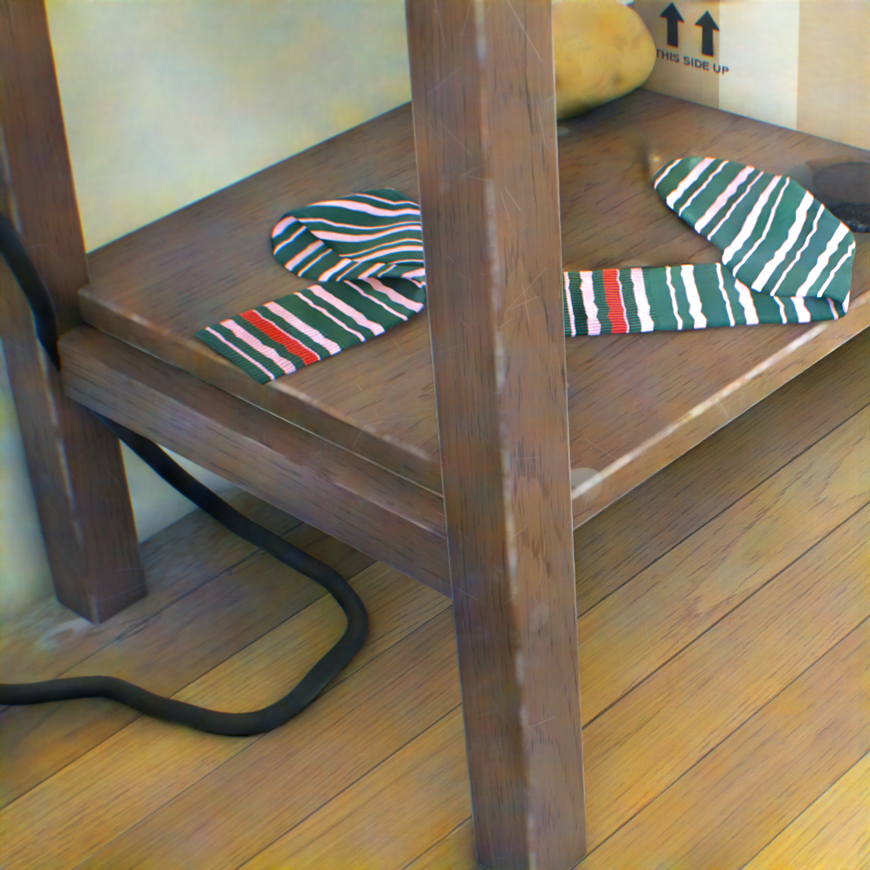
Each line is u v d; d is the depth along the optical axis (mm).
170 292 918
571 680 819
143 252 951
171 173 1019
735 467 1128
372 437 823
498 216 676
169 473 982
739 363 860
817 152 1031
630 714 959
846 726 951
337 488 824
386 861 881
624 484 808
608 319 887
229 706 965
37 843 888
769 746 940
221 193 1001
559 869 867
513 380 716
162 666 990
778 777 923
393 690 975
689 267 925
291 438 850
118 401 908
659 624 1015
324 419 839
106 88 964
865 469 1126
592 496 793
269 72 1045
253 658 995
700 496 1105
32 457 972
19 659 995
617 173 1012
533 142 675
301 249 944
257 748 941
